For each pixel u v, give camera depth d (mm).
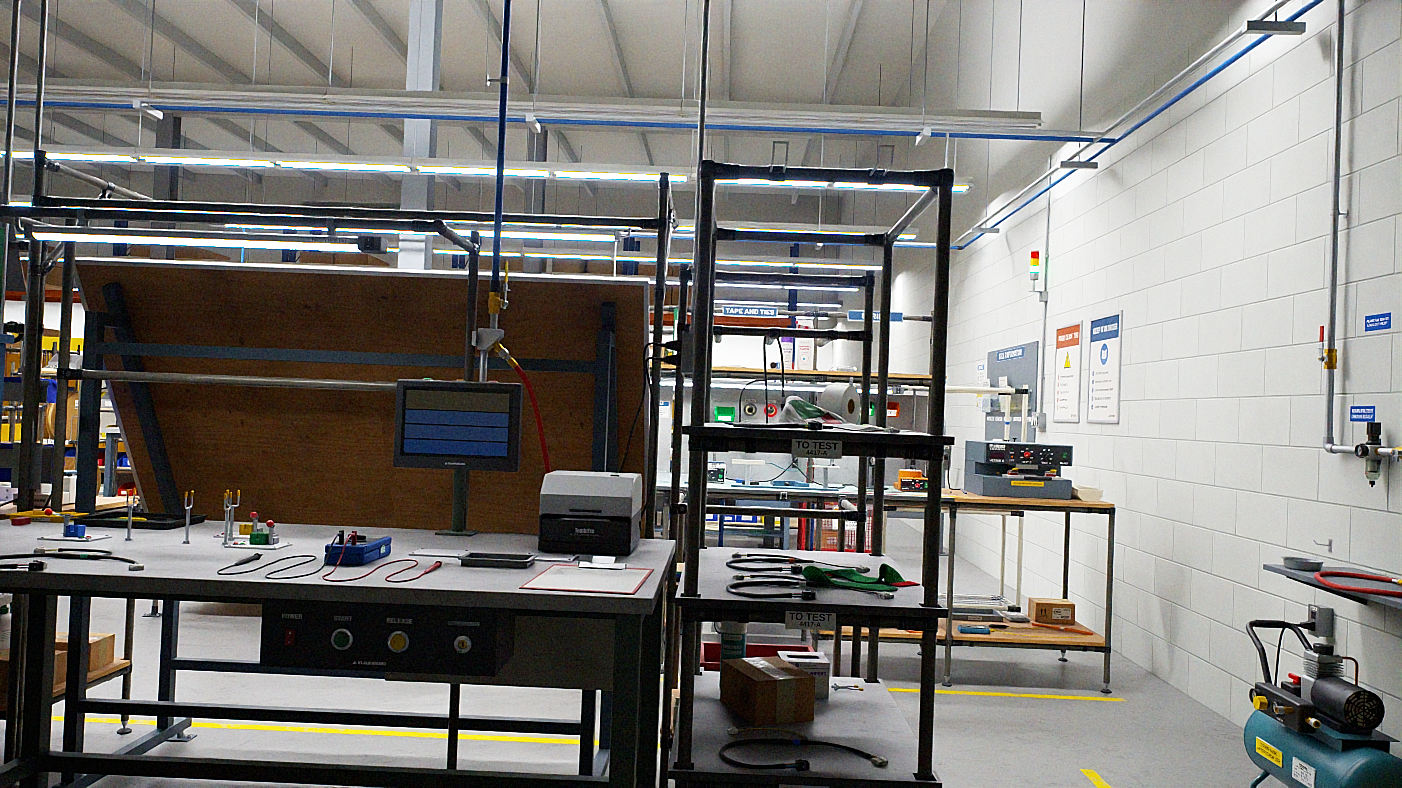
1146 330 5490
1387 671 3414
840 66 13246
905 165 13914
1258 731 3431
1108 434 5974
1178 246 5138
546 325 3207
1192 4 5267
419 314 3204
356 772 2776
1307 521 3914
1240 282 4500
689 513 2025
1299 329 4021
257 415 3406
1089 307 6372
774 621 2018
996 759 3814
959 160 10583
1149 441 5395
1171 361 5167
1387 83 3536
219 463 3506
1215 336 4711
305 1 12292
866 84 14526
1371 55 3632
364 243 2513
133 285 3189
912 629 2014
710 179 2036
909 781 1989
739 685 2387
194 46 13800
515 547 2575
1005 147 8802
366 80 15249
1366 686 3521
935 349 2025
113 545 2346
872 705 2505
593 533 2503
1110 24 6422
